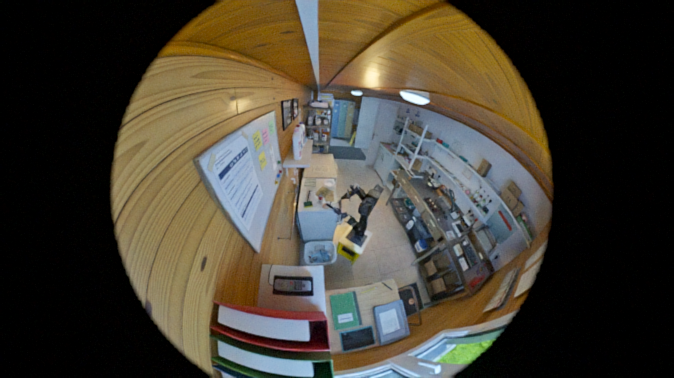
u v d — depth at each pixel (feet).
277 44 0.682
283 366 0.286
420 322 1.774
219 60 0.463
